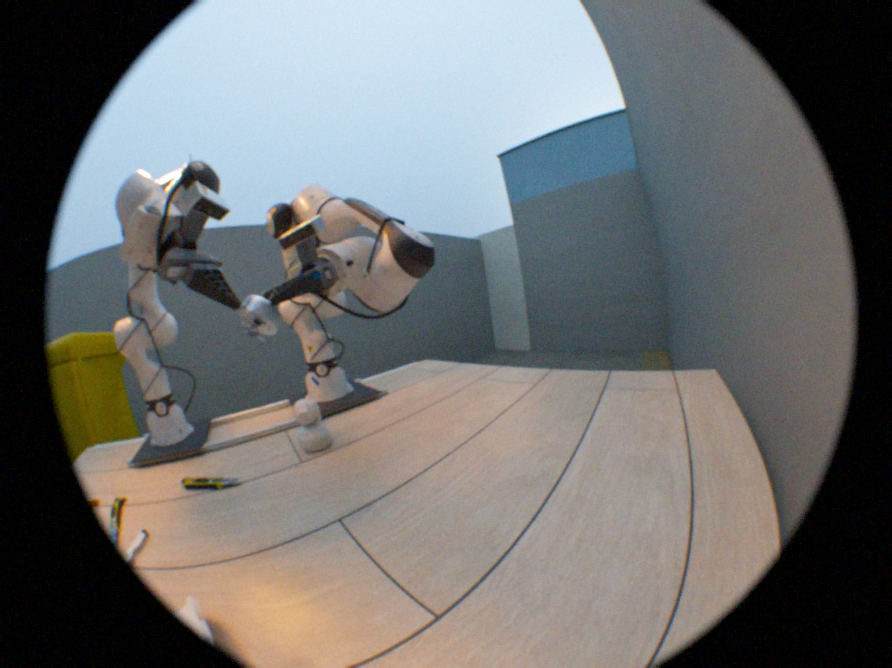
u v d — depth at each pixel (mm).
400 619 106
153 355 1111
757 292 289
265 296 284
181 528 110
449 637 84
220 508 208
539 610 103
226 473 315
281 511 255
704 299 837
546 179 3630
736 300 439
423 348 3628
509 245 4394
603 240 3204
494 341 4956
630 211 2804
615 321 3267
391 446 488
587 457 340
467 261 4484
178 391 1292
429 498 317
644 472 250
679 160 697
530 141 3607
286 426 575
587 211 3282
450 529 248
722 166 312
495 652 60
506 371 922
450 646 72
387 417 645
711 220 552
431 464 411
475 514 272
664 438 301
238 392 1802
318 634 61
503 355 4403
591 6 358
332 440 520
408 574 173
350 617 98
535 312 4244
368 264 437
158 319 357
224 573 85
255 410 665
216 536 143
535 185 3796
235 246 1838
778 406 151
